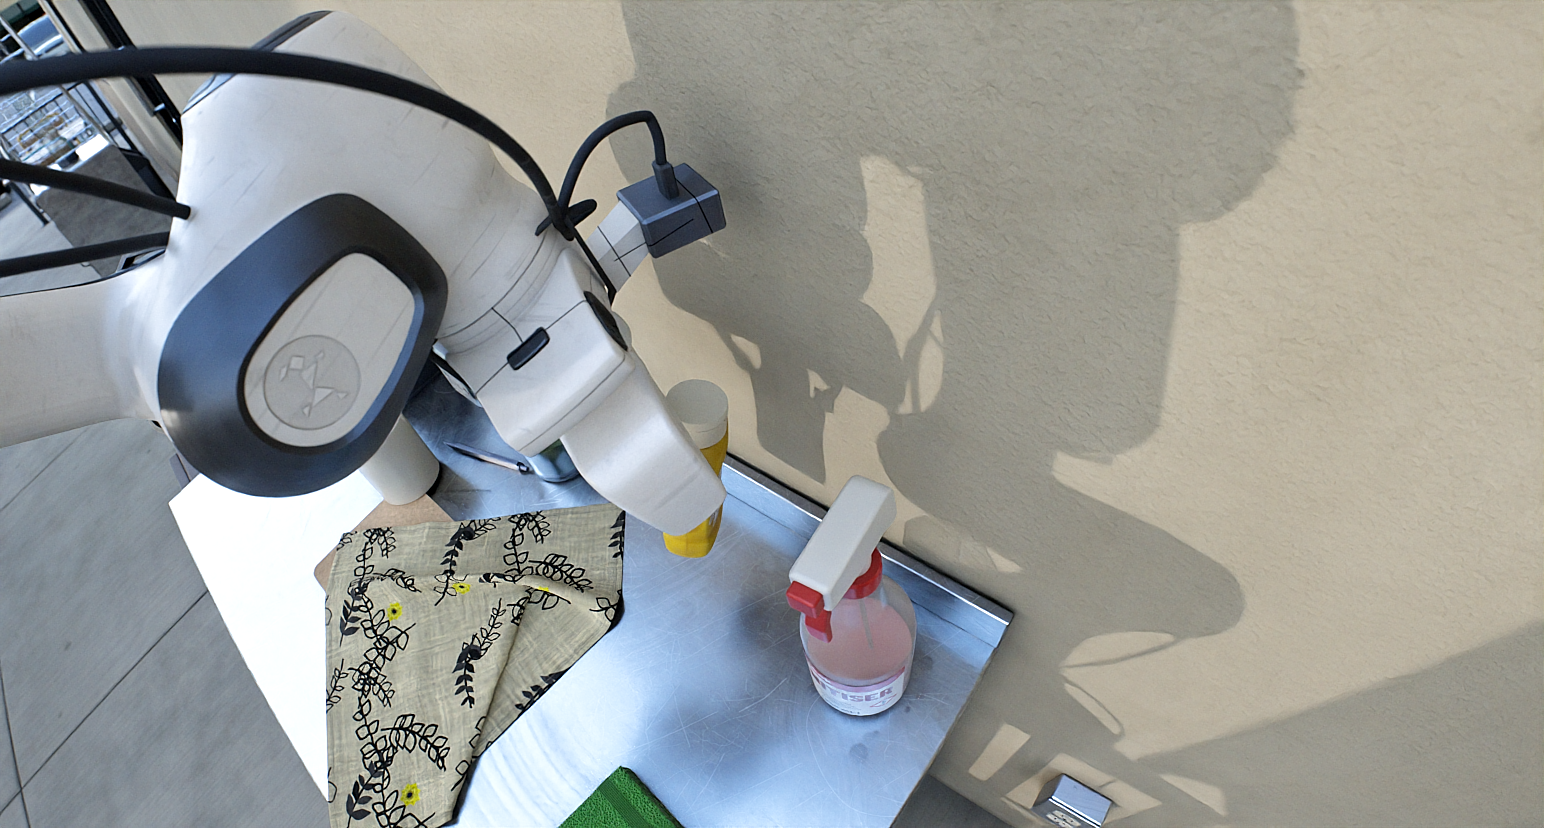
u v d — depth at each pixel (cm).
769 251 38.1
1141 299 24.9
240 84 17.4
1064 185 23.7
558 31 35.2
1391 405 20.2
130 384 23.3
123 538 189.5
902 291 33.6
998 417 35.7
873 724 51.4
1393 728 30.6
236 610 65.9
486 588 63.5
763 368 48.3
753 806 48.5
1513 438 17.5
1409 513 22.3
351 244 19.8
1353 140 16.0
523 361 27.0
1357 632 28.2
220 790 131.3
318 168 19.7
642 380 31.5
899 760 49.3
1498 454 18.2
